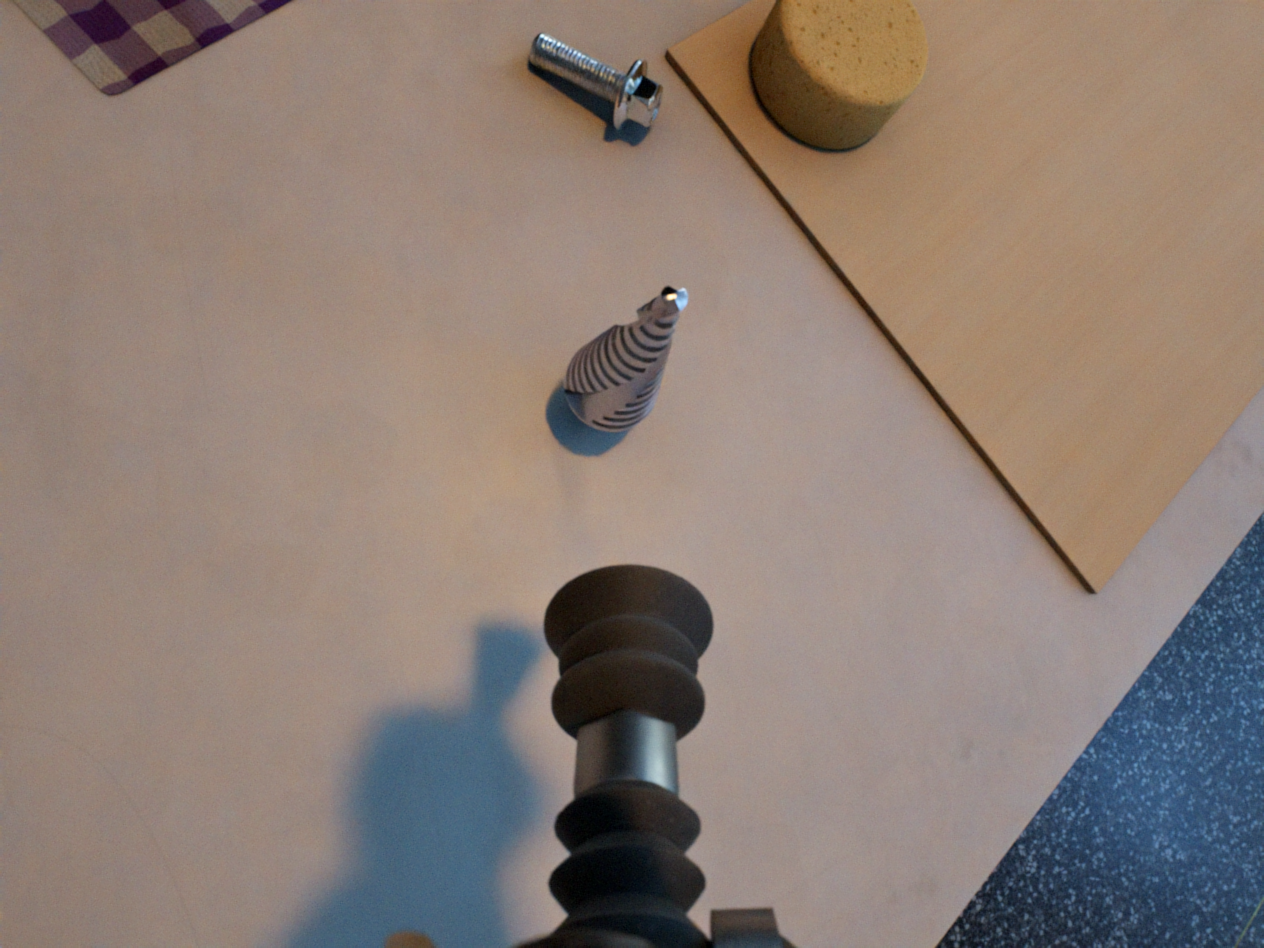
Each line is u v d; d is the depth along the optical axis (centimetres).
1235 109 34.1
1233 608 130.5
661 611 8.6
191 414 19.9
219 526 19.6
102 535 18.9
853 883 22.6
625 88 23.0
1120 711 119.7
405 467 21.2
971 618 25.6
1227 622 129.6
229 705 18.9
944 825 23.8
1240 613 130.8
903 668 24.5
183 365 20.1
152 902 17.7
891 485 25.7
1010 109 30.1
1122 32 32.9
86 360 19.5
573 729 8.2
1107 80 32.1
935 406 26.8
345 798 19.3
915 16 25.5
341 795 19.3
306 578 20.0
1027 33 31.2
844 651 24.0
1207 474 29.9
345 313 21.6
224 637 19.2
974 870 23.8
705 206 25.7
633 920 5.6
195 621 19.1
